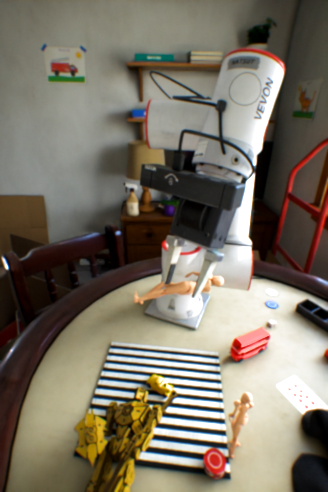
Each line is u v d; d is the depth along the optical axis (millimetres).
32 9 1821
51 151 2201
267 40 1927
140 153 1866
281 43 1937
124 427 512
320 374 682
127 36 1891
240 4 1840
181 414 587
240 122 335
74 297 884
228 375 678
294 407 606
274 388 648
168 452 521
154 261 1090
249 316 868
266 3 1845
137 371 680
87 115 2097
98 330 806
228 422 576
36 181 2299
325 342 776
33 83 1993
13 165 2238
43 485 483
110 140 2178
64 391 634
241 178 372
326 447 541
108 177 2302
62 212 2423
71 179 2301
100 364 701
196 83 2028
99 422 516
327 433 532
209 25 1879
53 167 2255
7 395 586
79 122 2116
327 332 809
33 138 2155
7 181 2292
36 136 2149
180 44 1921
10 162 2227
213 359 716
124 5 1820
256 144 351
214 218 354
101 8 1823
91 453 472
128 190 2354
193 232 369
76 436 547
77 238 1171
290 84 1921
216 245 373
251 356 730
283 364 709
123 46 1915
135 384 649
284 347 759
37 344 718
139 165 1893
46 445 533
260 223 2082
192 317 845
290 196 1468
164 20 1859
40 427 561
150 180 334
